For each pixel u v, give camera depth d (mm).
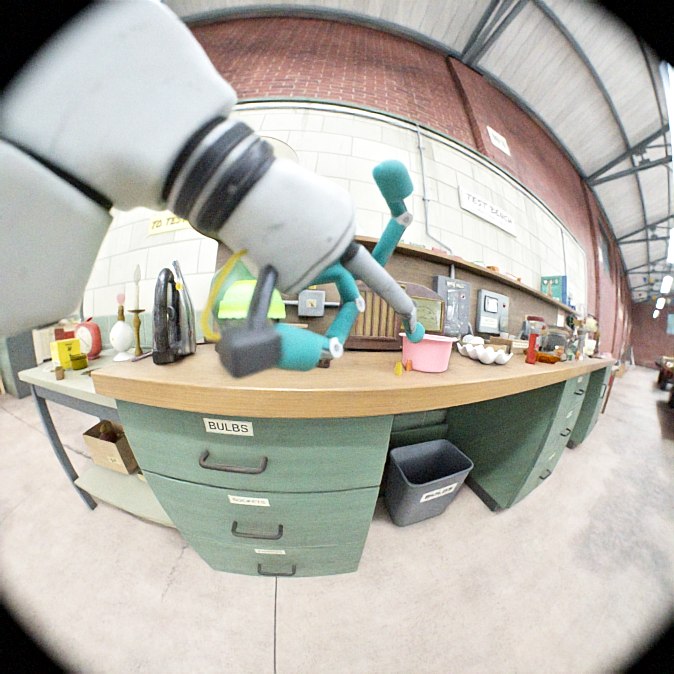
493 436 801
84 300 601
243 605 258
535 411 584
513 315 969
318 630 220
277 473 284
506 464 675
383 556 538
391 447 1128
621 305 3119
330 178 842
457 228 1027
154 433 229
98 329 462
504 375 326
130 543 272
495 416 813
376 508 824
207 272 820
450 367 389
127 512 395
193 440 247
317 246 83
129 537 293
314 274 96
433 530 644
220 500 274
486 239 1083
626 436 671
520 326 1001
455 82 795
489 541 497
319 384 260
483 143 940
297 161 361
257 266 88
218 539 293
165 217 682
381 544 602
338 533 345
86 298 605
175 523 264
